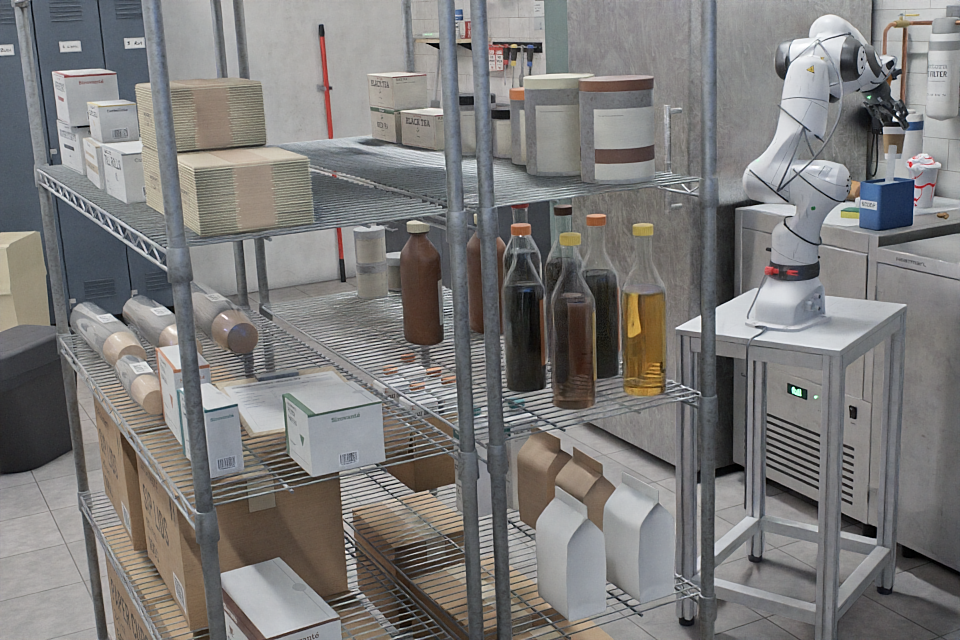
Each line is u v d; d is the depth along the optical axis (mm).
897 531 3341
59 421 4497
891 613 3142
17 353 4217
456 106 1764
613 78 2021
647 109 2001
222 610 1753
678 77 3739
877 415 3341
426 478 2731
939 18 3647
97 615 2887
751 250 3770
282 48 6886
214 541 1718
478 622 1964
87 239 6123
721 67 3739
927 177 3613
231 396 2220
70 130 2478
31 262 5707
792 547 3538
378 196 2005
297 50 6928
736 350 2862
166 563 2283
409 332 2518
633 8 3892
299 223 1752
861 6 3951
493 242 1838
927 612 3139
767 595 2979
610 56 4046
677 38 3715
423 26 7029
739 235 3813
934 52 3666
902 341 3079
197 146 1855
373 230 2896
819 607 2880
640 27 3874
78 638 3202
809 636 3049
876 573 3120
